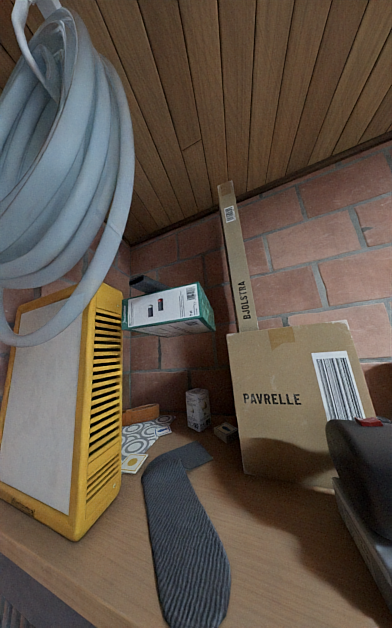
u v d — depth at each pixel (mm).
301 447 257
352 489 162
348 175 549
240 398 302
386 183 504
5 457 284
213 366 619
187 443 390
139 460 335
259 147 529
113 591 151
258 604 136
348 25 335
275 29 333
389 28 342
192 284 209
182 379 657
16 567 197
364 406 238
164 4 301
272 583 147
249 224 659
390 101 449
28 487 245
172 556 171
